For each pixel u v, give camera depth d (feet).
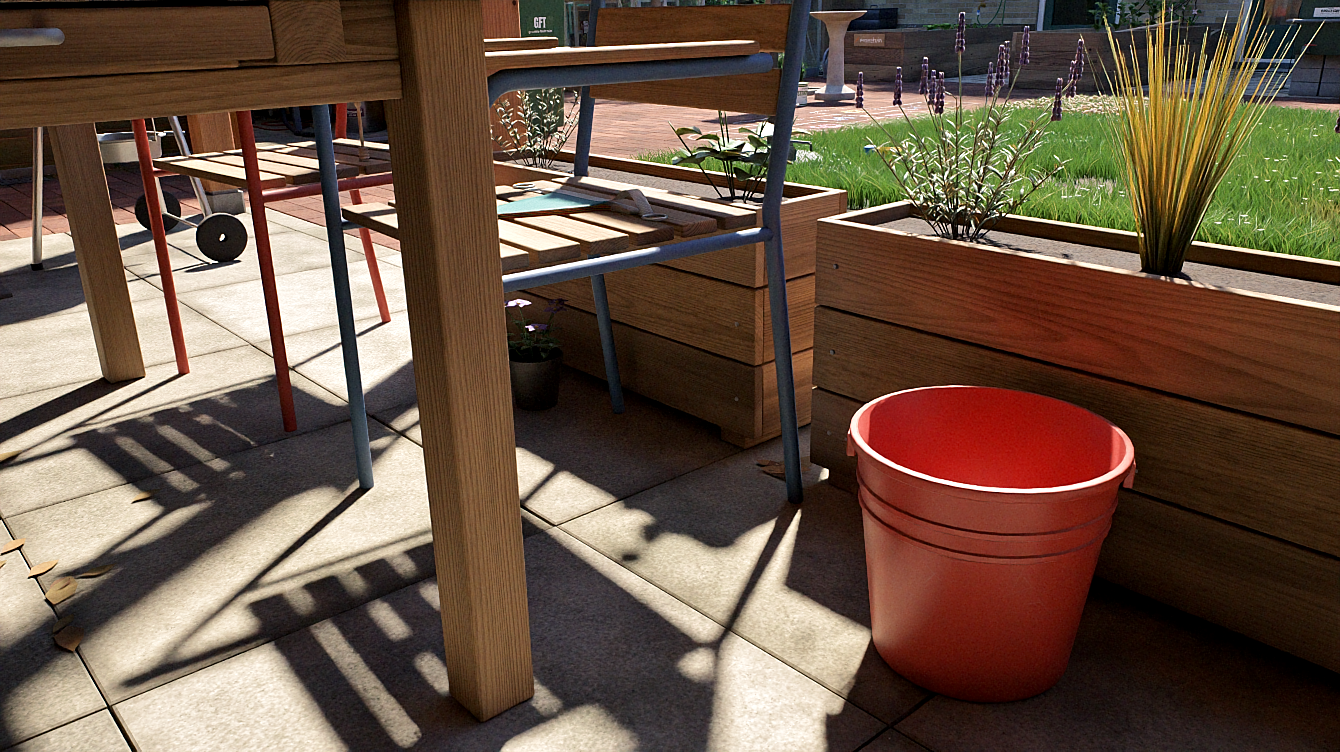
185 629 4.114
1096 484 3.204
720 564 4.509
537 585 4.373
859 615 4.110
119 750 3.443
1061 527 3.256
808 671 3.771
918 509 3.351
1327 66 23.975
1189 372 3.671
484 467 3.262
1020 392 3.960
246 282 9.459
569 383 6.727
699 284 5.565
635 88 5.149
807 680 3.719
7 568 4.603
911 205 5.185
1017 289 4.112
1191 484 3.764
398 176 3.013
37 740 3.500
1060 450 3.879
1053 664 3.567
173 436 6.014
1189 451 3.740
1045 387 4.122
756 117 22.407
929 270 4.410
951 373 4.452
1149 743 3.371
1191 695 3.597
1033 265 4.033
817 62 34.556
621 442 5.798
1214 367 3.600
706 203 4.694
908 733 3.446
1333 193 11.479
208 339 7.809
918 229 4.888
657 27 4.987
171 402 6.547
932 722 3.493
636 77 3.826
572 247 3.944
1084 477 3.776
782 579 4.380
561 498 5.150
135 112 2.423
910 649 3.621
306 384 6.813
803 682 3.709
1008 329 4.187
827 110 23.550
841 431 5.029
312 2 2.431
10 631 4.127
